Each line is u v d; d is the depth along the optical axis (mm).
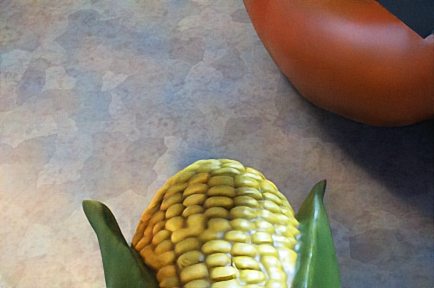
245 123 235
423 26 89
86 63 266
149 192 223
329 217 207
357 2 182
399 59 182
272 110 237
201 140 233
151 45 267
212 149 230
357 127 227
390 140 222
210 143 232
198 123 238
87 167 233
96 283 205
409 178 212
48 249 215
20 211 226
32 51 275
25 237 219
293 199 213
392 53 181
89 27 279
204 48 261
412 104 195
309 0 188
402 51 180
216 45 261
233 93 245
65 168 234
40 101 256
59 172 234
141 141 237
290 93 241
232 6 274
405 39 179
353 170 217
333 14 185
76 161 236
